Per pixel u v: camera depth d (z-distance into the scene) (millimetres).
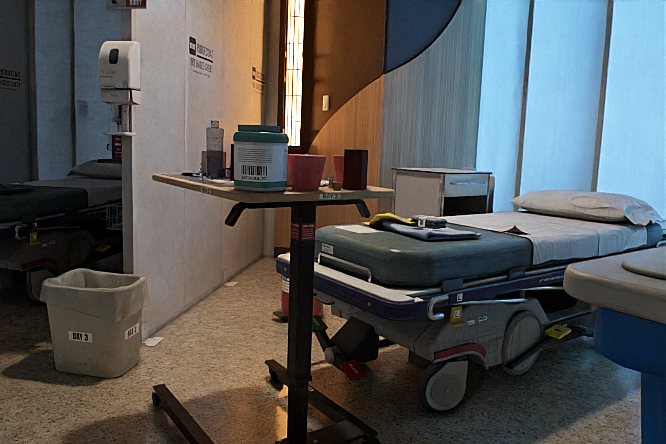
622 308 493
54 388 2114
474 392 2235
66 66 4822
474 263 1949
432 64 3842
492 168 4130
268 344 2686
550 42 3673
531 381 2359
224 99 3573
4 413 1902
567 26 3564
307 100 4476
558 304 2738
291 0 4322
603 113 3393
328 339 2166
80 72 4807
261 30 4295
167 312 2907
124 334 2242
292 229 1574
